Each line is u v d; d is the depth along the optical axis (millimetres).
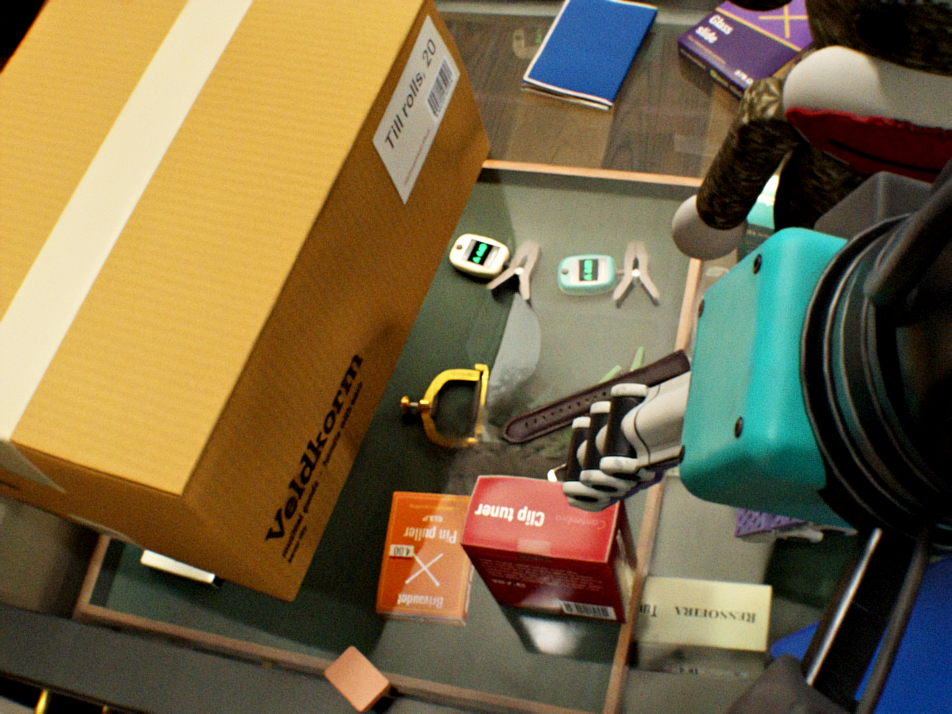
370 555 984
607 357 1023
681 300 1033
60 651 740
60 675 732
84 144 690
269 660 940
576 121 2028
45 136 700
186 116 682
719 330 262
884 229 241
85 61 722
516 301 1065
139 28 725
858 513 231
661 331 1023
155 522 639
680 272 1046
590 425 358
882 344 213
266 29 701
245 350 600
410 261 752
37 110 712
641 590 913
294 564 702
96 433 596
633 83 2042
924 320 192
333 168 641
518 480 603
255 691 703
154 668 722
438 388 1032
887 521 227
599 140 2001
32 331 634
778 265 240
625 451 326
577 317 1046
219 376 596
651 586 1043
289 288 620
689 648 1023
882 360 212
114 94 703
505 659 922
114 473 585
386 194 697
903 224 220
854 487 227
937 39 398
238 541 633
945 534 228
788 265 238
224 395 591
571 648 915
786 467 230
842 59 427
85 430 598
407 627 949
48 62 729
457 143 778
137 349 614
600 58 843
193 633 954
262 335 608
